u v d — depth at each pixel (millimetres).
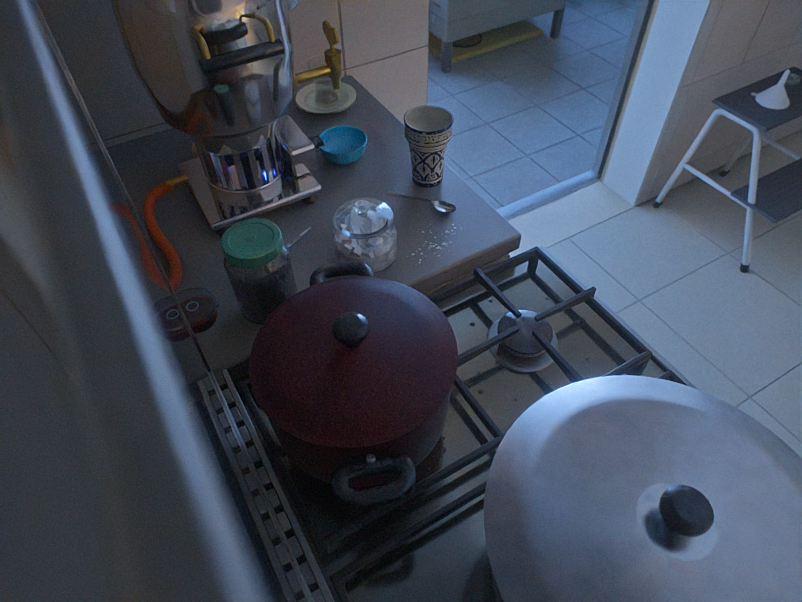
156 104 786
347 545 651
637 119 2134
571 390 553
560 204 2333
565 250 2162
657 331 1907
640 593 423
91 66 985
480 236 908
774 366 1810
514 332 790
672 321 1933
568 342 832
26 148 119
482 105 2832
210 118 770
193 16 670
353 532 660
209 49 697
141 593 63
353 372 587
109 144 1086
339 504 682
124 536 67
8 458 270
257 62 736
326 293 666
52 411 365
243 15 693
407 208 954
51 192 109
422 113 947
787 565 436
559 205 2329
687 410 526
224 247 710
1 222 449
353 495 541
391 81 1320
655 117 2061
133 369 82
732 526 452
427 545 650
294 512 676
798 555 441
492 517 475
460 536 656
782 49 2108
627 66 2089
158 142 1090
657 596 421
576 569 437
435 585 622
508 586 441
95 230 102
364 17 1183
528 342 796
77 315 89
